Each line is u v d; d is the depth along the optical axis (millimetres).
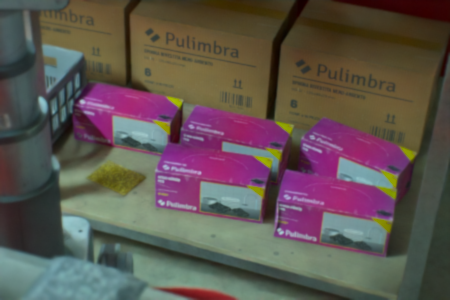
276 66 2556
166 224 2189
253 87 2520
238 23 2491
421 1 2755
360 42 2439
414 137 2434
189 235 2161
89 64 2661
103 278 802
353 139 2316
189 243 2155
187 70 2550
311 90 2457
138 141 2395
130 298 797
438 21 2554
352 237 2121
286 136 2315
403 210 2276
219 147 2314
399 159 2259
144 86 2625
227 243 2145
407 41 2454
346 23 2521
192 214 2223
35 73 1447
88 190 2278
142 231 2184
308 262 2107
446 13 2743
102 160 2379
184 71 2555
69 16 2586
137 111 2370
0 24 1352
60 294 784
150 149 2401
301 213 2117
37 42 1994
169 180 2181
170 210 2231
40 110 1497
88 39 2613
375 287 2053
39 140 1485
